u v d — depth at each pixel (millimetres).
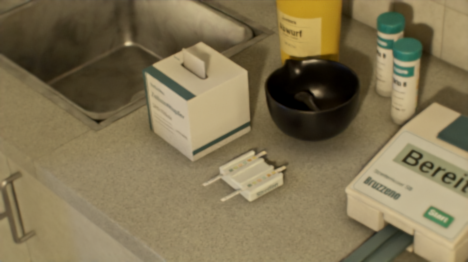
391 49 1607
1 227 1894
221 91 1530
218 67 1557
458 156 1401
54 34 2019
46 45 2017
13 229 1741
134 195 1507
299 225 1439
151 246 1422
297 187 1501
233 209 1472
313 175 1520
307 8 1604
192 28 1972
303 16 1615
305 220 1446
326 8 1611
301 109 1603
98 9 2069
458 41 1689
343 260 1381
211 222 1453
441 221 1335
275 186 1498
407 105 1578
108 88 2037
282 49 1687
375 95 1667
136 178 1537
